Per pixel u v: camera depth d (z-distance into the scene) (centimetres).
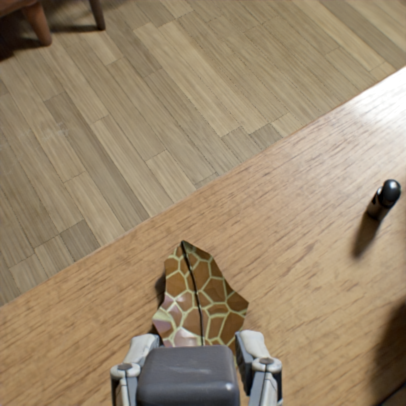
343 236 29.3
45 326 27.2
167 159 120.6
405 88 34.6
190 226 29.9
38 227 112.6
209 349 11.6
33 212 114.5
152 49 138.4
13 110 129.2
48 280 28.5
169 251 29.1
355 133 32.8
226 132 124.0
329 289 27.8
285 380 25.5
